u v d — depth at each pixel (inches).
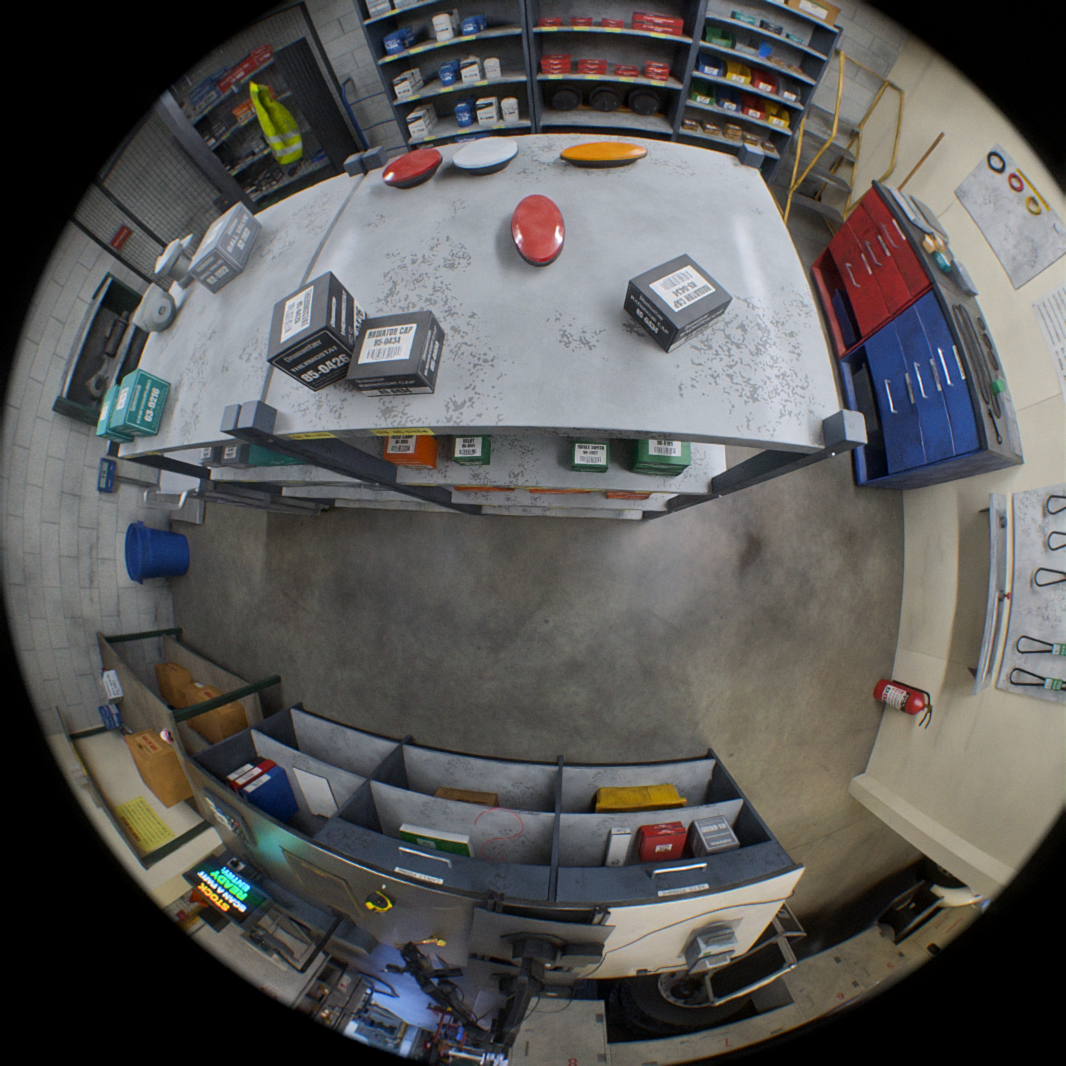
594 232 14.97
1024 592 24.27
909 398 43.81
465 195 15.49
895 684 52.93
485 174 15.61
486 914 18.84
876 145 35.89
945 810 22.99
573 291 14.47
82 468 24.51
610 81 48.42
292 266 15.20
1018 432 27.03
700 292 12.34
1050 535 18.92
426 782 52.21
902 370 44.51
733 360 14.09
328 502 56.48
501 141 14.42
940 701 39.83
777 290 14.64
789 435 13.70
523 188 15.50
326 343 11.31
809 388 13.98
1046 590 18.66
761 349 14.18
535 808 51.79
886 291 43.66
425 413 13.80
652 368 14.01
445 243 14.96
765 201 15.65
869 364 57.67
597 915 19.17
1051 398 17.12
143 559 42.92
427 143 57.94
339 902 18.99
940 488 50.62
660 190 15.51
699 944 17.30
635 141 16.33
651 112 53.10
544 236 13.51
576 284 14.52
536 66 37.18
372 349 12.09
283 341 10.37
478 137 58.77
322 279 10.70
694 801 51.69
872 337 51.28
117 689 21.31
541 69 40.54
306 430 13.78
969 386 28.90
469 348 14.14
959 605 41.81
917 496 58.19
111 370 27.58
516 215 13.80
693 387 13.92
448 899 20.57
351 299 12.70
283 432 13.79
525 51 31.89
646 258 14.75
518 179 15.63
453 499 43.55
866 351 54.95
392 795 39.30
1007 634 26.78
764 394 13.91
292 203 16.36
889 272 41.07
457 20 20.93
